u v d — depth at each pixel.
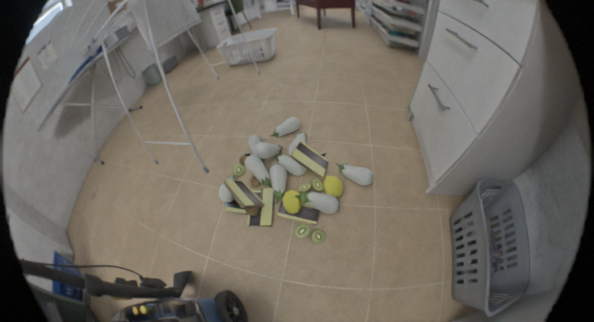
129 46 1.331
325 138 0.901
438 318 0.341
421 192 0.666
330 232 0.634
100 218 0.737
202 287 0.535
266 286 0.538
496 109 0.240
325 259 0.578
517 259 0.217
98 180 0.971
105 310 0.343
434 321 0.339
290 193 0.656
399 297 0.445
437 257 0.493
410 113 0.875
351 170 0.713
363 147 0.842
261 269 0.577
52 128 0.507
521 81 0.139
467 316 0.280
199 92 1.399
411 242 0.556
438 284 0.428
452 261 0.457
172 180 0.860
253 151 0.842
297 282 0.540
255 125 1.020
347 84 1.174
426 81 0.628
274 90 1.216
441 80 0.503
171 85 1.688
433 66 0.544
